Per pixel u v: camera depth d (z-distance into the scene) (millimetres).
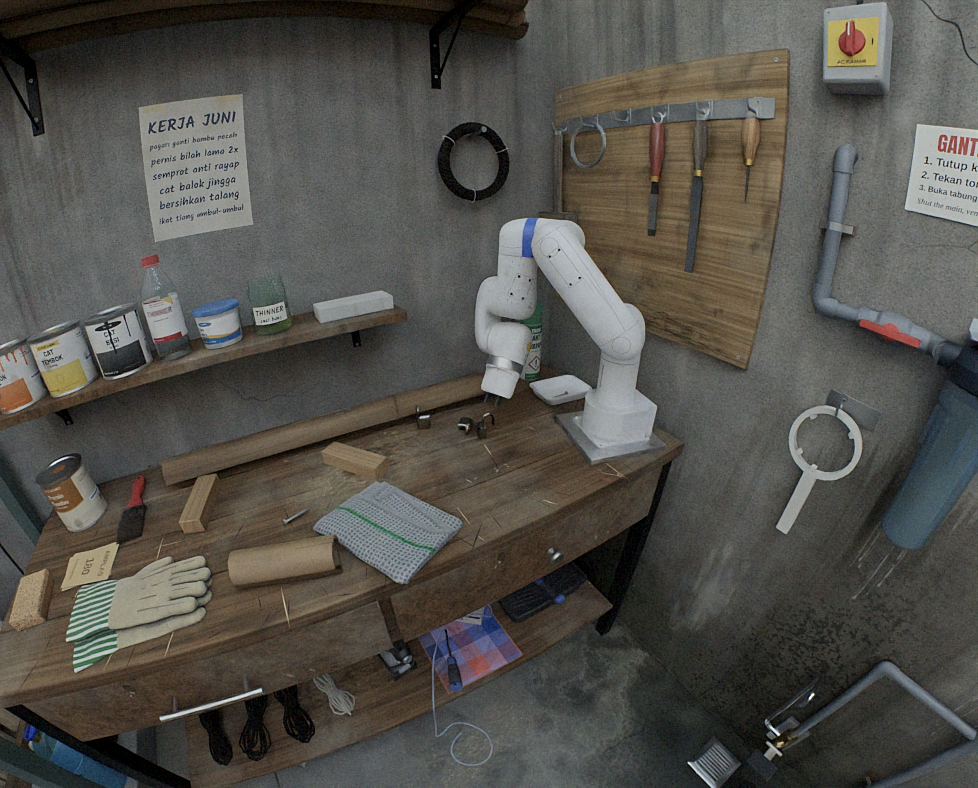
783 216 529
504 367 813
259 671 500
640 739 885
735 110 509
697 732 867
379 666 974
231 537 611
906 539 386
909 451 427
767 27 396
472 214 946
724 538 819
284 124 653
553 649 1189
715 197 618
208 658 443
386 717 843
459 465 786
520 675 1115
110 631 410
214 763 676
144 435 770
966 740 281
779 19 373
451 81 760
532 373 1100
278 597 511
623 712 968
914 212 338
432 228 915
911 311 386
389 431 906
